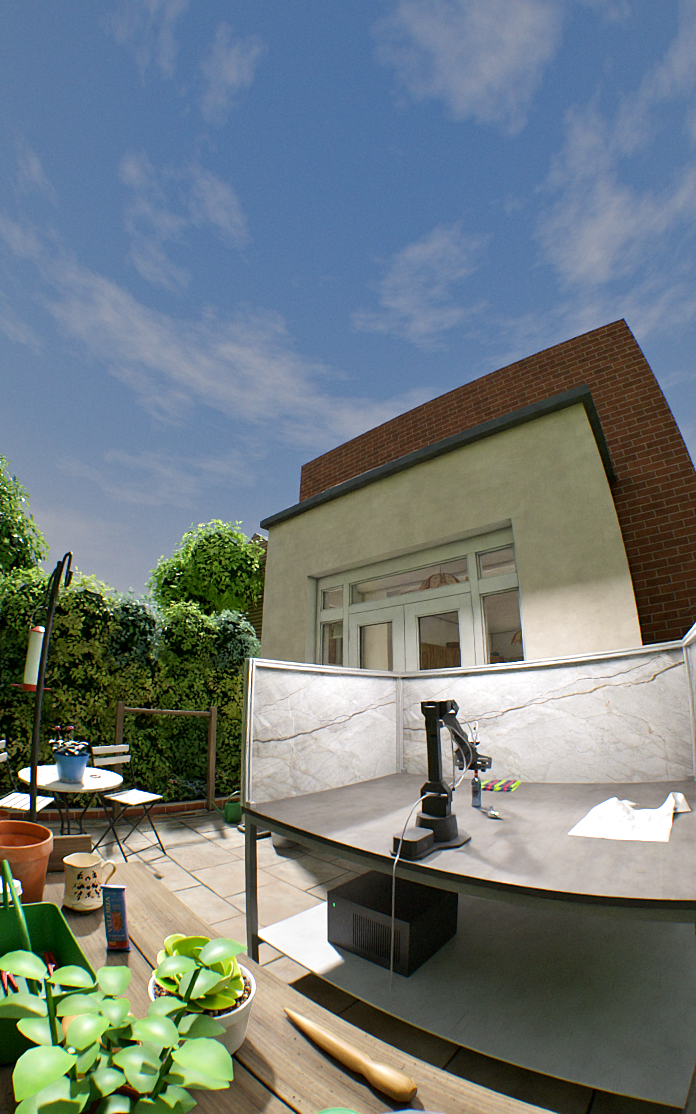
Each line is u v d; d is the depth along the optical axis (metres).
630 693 1.474
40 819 2.405
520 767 1.720
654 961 0.763
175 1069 0.128
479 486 2.675
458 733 1.143
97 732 3.672
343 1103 0.189
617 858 0.720
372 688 2.143
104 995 0.192
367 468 5.433
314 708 1.795
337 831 1.144
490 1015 0.724
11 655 3.165
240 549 13.214
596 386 3.430
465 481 2.763
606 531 2.017
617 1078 0.393
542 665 1.789
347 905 1.197
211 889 1.904
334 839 1.069
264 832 2.937
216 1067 0.122
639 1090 0.340
